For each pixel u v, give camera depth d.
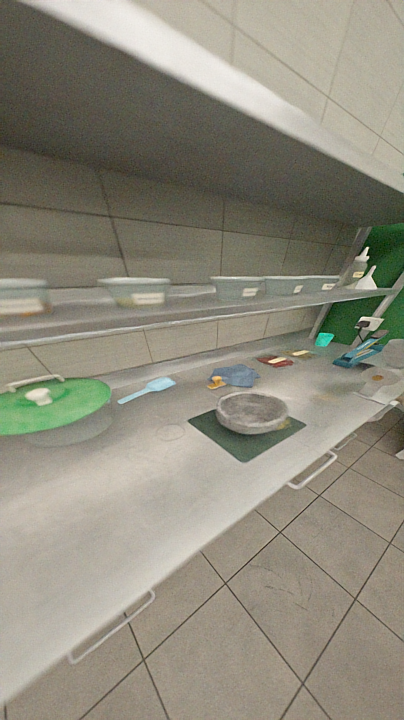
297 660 0.621
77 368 0.660
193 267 0.637
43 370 0.606
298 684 0.585
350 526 0.948
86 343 0.620
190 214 0.535
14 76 0.202
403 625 0.684
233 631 0.670
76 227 0.438
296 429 0.576
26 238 0.411
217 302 0.492
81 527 0.358
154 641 0.651
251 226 0.647
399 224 0.865
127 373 0.758
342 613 0.707
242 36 0.383
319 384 0.813
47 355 0.584
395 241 0.900
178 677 0.594
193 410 0.658
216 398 0.720
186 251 0.593
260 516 0.984
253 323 0.986
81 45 0.174
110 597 0.282
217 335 0.908
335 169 0.384
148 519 0.370
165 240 0.545
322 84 0.497
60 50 0.178
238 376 0.840
